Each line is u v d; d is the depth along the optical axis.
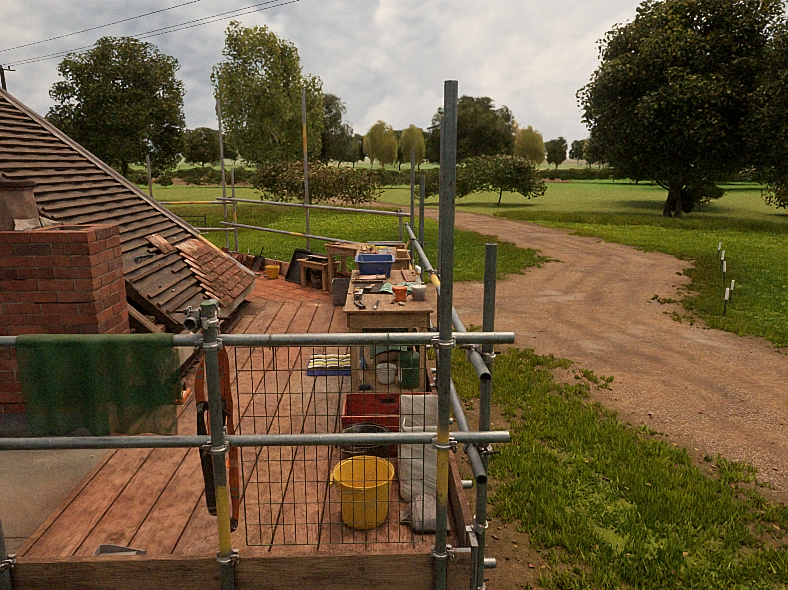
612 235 34.867
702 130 44.815
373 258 5.227
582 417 9.824
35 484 3.312
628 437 9.163
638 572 6.176
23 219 3.607
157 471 3.450
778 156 41.729
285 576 2.450
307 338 2.227
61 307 3.604
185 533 2.874
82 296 3.593
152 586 2.438
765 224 40.928
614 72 47.154
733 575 6.099
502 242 31.518
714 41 44.934
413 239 5.794
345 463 3.061
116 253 3.904
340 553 2.449
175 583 2.438
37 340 2.183
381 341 2.238
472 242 31.454
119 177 6.583
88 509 3.072
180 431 3.962
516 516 7.100
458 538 2.869
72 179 5.615
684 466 8.152
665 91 45.332
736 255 27.330
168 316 4.959
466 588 2.496
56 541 2.812
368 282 4.643
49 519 2.985
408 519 2.933
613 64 47.258
